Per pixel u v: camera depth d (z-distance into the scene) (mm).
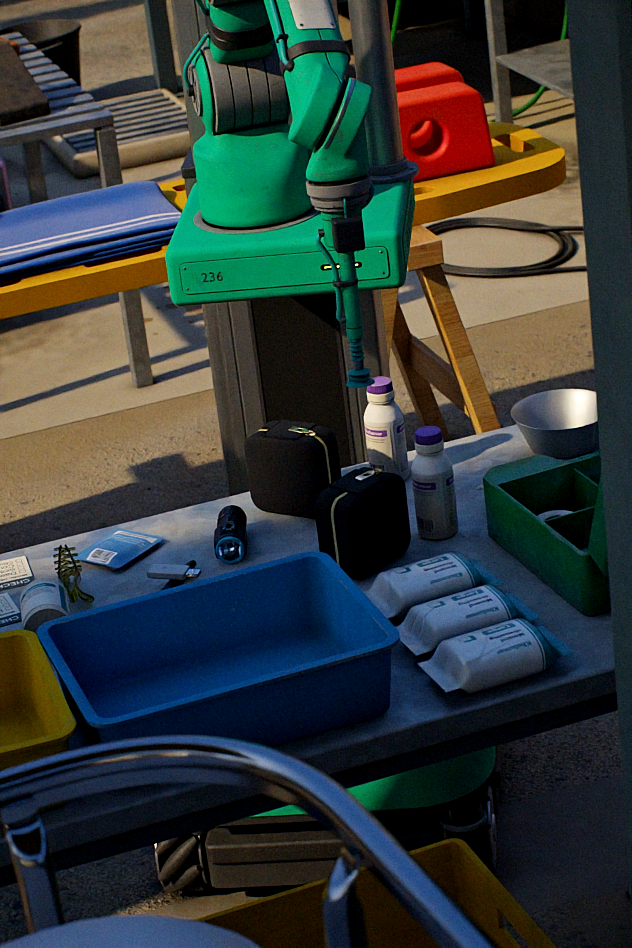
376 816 3211
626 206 1676
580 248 5669
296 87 2487
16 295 3875
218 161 2993
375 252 2961
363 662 2239
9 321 5664
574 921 3179
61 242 4005
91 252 3945
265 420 3394
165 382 5177
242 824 3233
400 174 3141
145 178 6631
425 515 2608
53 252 3952
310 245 2966
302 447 2667
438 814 3241
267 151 3001
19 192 6654
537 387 4907
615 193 1689
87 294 3917
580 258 5603
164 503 4590
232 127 2994
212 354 3359
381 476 2551
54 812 2187
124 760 1395
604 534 2317
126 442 4892
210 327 3342
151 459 4795
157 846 3282
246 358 3357
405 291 5532
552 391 2849
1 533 4550
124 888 3379
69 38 7255
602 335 1775
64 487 4717
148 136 6771
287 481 2698
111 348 5411
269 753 1370
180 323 5510
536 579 2506
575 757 3564
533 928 2773
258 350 3350
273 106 2977
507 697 2287
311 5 2521
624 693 1908
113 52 8075
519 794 3488
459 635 2334
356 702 2257
